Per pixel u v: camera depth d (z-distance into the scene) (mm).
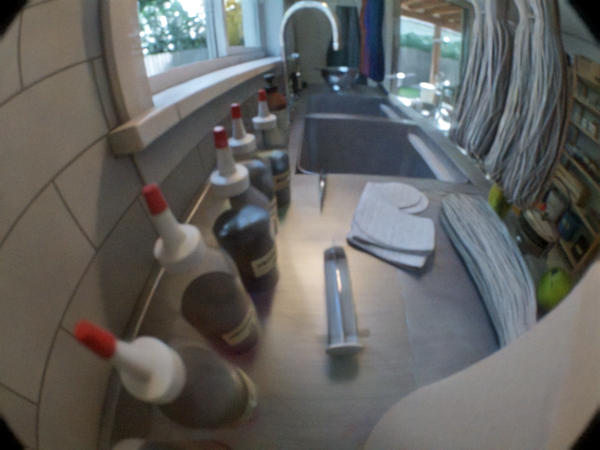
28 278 69
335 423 157
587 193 829
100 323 135
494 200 325
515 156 181
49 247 92
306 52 1590
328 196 403
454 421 54
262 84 642
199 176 333
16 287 56
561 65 60
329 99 1083
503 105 198
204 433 145
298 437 148
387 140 778
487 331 198
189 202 307
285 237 336
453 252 295
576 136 875
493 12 115
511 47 133
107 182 153
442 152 566
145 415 141
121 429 100
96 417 88
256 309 254
